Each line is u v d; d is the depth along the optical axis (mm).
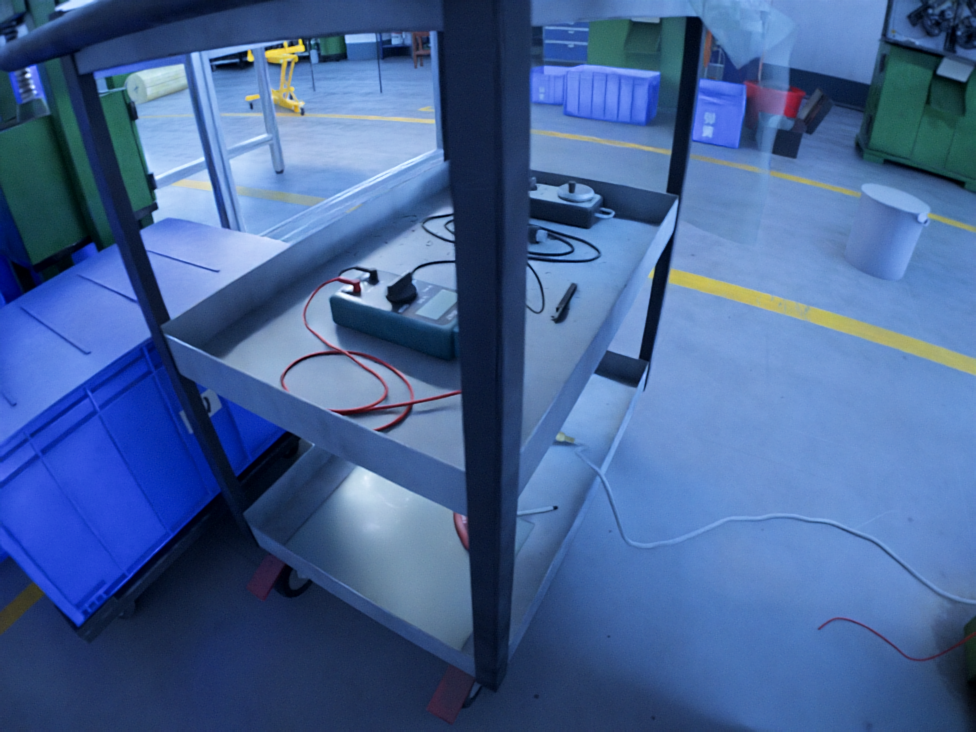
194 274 793
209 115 1185
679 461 1054
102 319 702
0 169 776
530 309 629
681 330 1423
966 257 1824
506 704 704
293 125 3757
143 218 1100
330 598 849
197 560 904
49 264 921
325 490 863
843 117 4145
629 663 739
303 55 8159
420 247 798
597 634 781
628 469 1047
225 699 705
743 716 651
